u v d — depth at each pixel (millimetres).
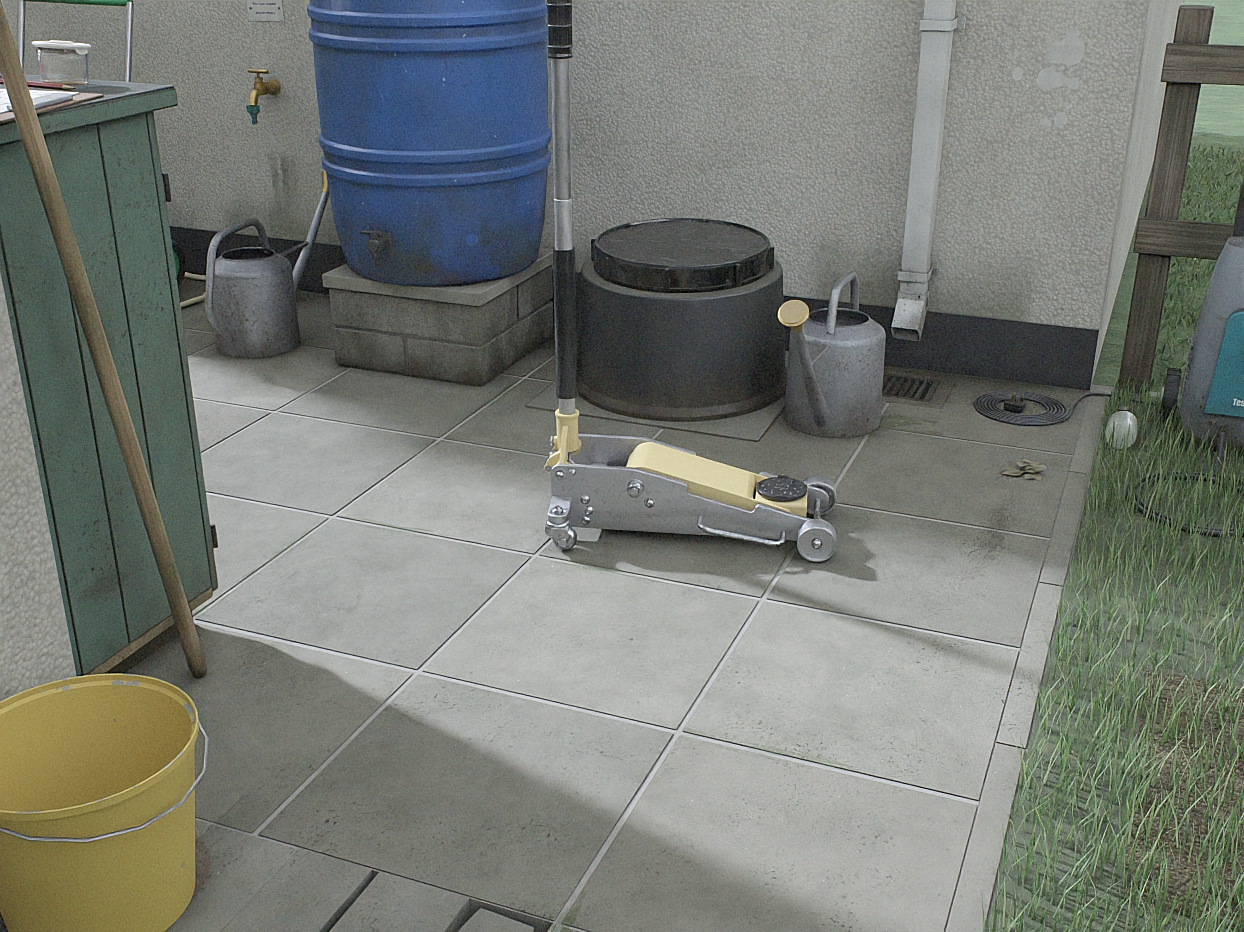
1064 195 3346
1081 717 2152
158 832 1656
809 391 3049
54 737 1808
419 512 2839
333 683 2248
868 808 1950
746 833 1900
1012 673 2275
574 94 3728
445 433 3237
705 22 3519
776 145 3568
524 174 3407
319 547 2695
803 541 2624
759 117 3558
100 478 2080
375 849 1870
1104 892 1789
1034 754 2063
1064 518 2811
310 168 4138
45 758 1806
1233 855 1844
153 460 2185
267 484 2968
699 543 2709
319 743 2095
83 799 1848
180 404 2225
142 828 1605
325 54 3291
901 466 3054
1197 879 1796
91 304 1892
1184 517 2682
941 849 1870
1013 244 3435
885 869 1833
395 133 3259
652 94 3644
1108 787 1990
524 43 3289
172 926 1738
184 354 2219
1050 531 2757
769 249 3336
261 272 3652
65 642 1886
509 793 1981
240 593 2525
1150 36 3514
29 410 1928
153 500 2072
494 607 2476
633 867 1836
